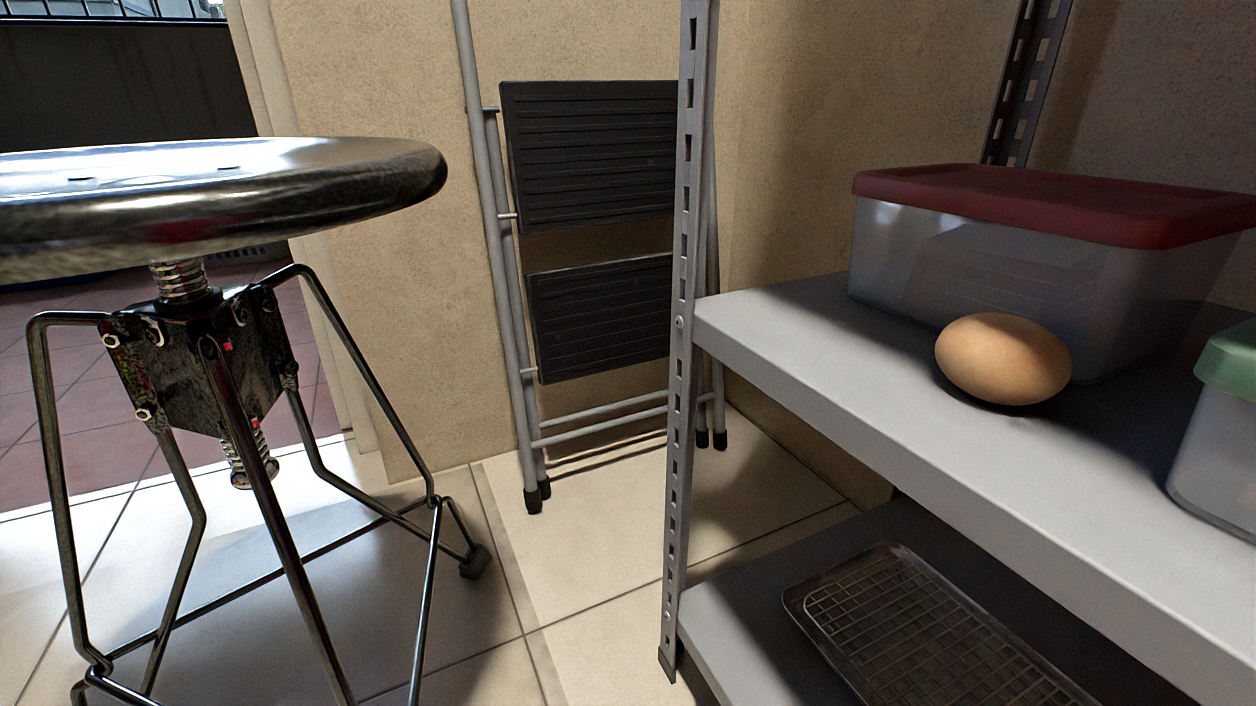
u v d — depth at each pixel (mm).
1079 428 278
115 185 310
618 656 675
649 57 887
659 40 883
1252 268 440
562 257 958
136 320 350
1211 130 446
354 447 1092
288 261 2375
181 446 1102
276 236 234
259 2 743
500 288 800
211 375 299
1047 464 252
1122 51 490
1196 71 448
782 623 585
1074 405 299
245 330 386
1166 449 260
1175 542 206
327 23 688
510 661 671
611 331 892
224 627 718
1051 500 230
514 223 896
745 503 926
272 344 424
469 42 712
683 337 453
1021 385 279
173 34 2207
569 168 804
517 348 867
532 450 917
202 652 685
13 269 183
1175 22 454
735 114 998
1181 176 469
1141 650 189
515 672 658
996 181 400
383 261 830
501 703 624
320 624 337
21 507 937
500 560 819
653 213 879
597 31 836
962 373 297
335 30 694
